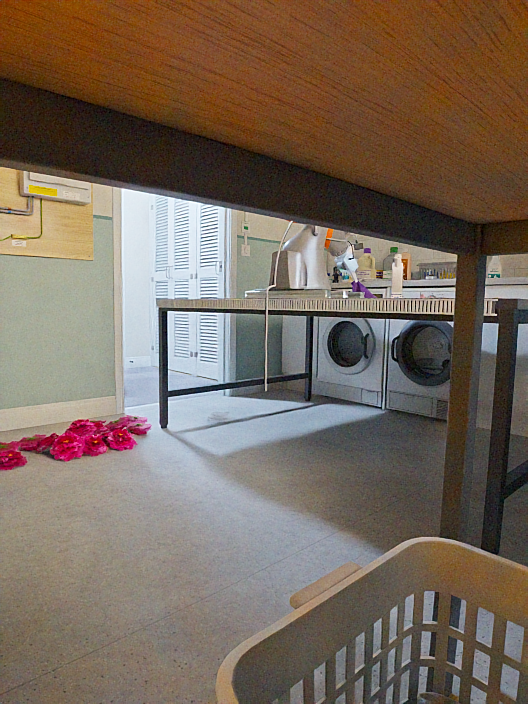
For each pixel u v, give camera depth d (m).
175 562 1.249
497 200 0.449
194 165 0.292
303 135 0.291
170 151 0.279
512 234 0.549
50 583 1.133
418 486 1.815
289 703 0.440
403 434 2.570
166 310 2.502
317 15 0.167
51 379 2.666
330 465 2.051
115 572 1.193
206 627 0.991
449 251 0.552
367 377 3.268
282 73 0.212
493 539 1.246
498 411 1.221
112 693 0.806
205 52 0.195
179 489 1.755
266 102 0.244
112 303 2.879
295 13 0.166
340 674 0.863
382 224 0.437
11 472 1.883
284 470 1.981
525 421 2.540
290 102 0.243
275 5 0.162
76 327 2.739
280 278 1.802
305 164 0.352
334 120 0.266
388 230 0.445
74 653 0.901
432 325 2.832
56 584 1.130
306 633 0.452
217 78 0.218
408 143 0.300
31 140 0.226
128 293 5.017
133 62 0.203
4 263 2.441
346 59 0.198
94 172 0.249
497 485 1.232
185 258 4.616
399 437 2.510
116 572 1.193
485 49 0.186
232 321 3.524
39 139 0.228
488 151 0.310
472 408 0.604
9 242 2.430
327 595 0.481
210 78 0.218
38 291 2.574
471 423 0.607
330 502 1.658
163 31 0.179
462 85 0.218
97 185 2.744
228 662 0.385
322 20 0.170
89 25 0.174
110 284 2.859
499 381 1.214
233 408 3.169
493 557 0.556
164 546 1.332
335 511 1.584
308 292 1.717
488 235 0.570
